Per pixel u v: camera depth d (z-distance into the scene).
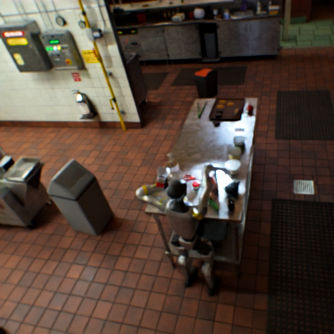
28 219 3.344
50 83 4.637
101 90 4.515
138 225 3.298
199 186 2.289
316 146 3.928
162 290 2.680
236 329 2.350
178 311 2.518
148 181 3.839
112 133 4.863
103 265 2.963
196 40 6.234
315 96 4.905
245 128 2.879
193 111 3.262
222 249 2.599
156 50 6.581
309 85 5.216
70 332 2.503
